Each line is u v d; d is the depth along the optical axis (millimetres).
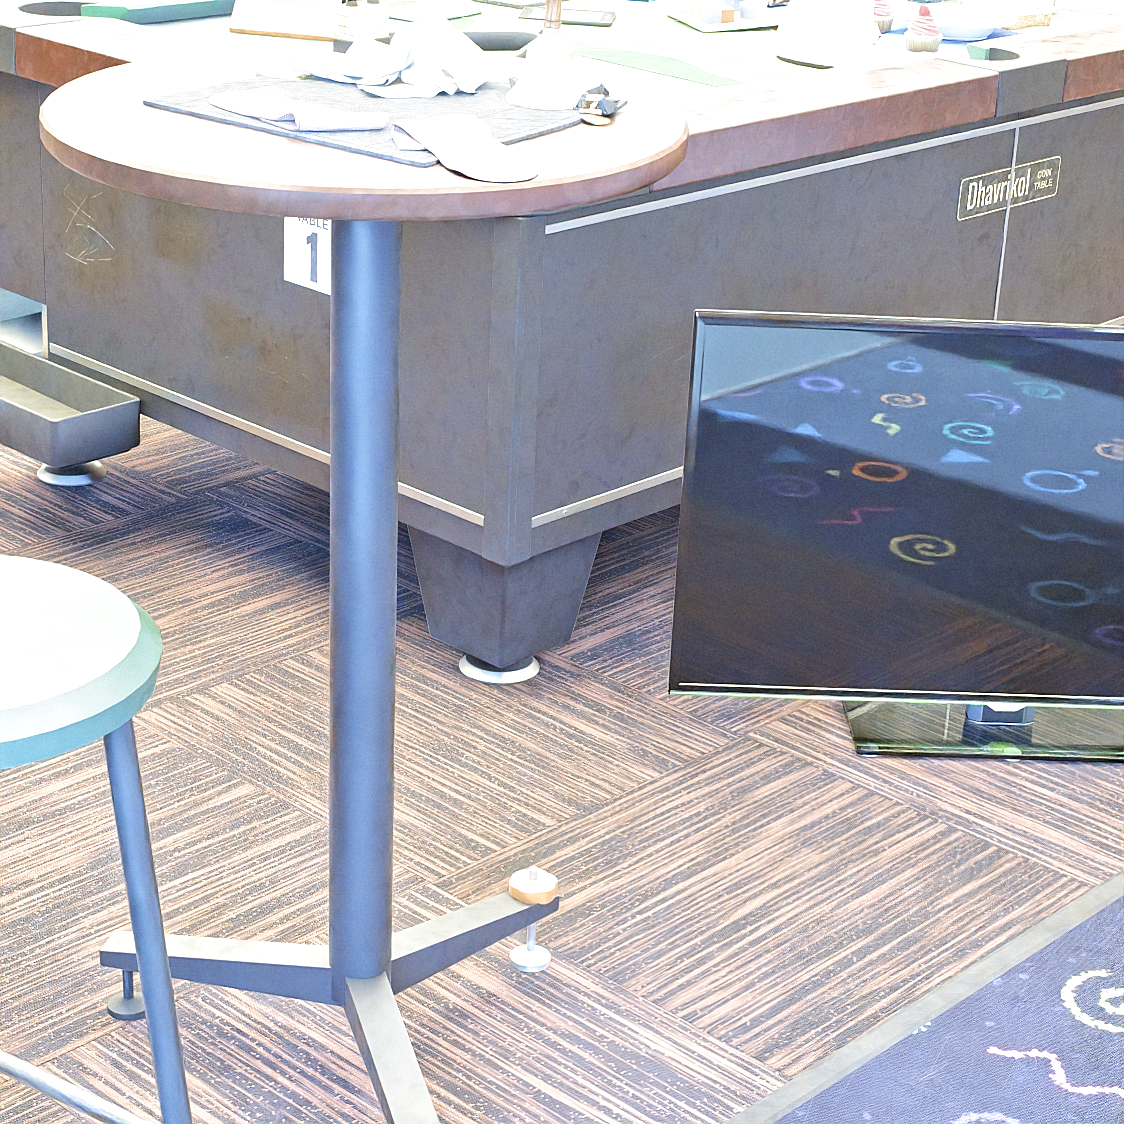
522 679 3562
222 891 2975
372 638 2448
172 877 3000
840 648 3424
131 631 1897
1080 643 3430
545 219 3189
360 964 2594
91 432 3779
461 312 3280
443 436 3367
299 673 3557
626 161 2119
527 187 2036
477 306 3255
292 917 2927
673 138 2206
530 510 3342
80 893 2955
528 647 3517
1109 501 3348
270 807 3178
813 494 3334
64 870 3003
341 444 2371
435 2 4368
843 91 3637
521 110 2269
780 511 3343
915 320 3243
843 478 3326
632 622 3783
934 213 3861
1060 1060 2722
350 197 1997
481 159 2091
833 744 3425
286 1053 2664
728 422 3291
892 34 4338
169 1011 1997
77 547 3955
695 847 3133
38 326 4130
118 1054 2646
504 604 3429
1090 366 3272
